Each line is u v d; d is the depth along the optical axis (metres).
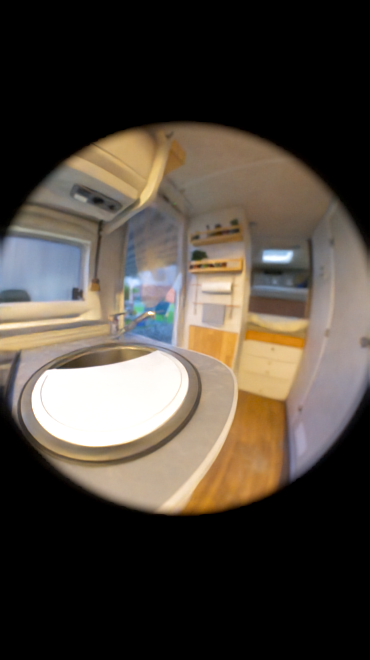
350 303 0.393
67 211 0.319
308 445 0.401
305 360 0.909
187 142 0.324
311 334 0.884
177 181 0.605
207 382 0.271
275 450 0.595
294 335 1.089
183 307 1.125
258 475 0.443
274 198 0.601
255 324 1.349
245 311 1.093
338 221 0.387
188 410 0.184
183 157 0.305
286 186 0.462
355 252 0.311
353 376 0.295
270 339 1.202
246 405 1.151
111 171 0.212
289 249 1.216
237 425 0.907
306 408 0.629
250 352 1.339
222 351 0.940
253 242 1.354
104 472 0.073
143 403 0.190
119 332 0.504
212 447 0.120
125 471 0.081
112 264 0.599
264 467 0.488
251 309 2.545
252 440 0.732
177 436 0.137
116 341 0.489
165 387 0.241
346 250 0.383
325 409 0.418
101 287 0.572
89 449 0.092
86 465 0.072
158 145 0.259
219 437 0.134
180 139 0.308
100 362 0.396
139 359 0.353
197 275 1.059
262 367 1.265
